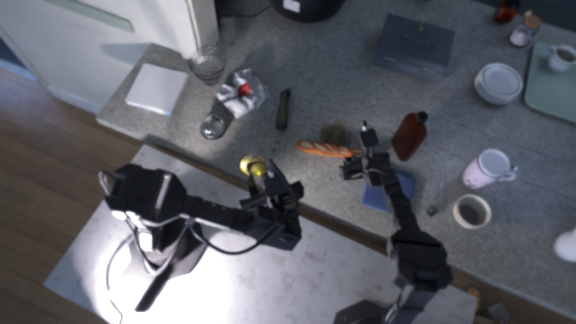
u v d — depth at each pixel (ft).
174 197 2.402
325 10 4.712
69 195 6.963
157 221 2.317
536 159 4.270
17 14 5.583
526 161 4.255
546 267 3.758
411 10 5.181
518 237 3.878
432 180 4.113
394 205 2.831
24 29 5.902
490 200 4.039
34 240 6.596
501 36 5.039
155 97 4.325
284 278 3.556
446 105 4.537
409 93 4.592
